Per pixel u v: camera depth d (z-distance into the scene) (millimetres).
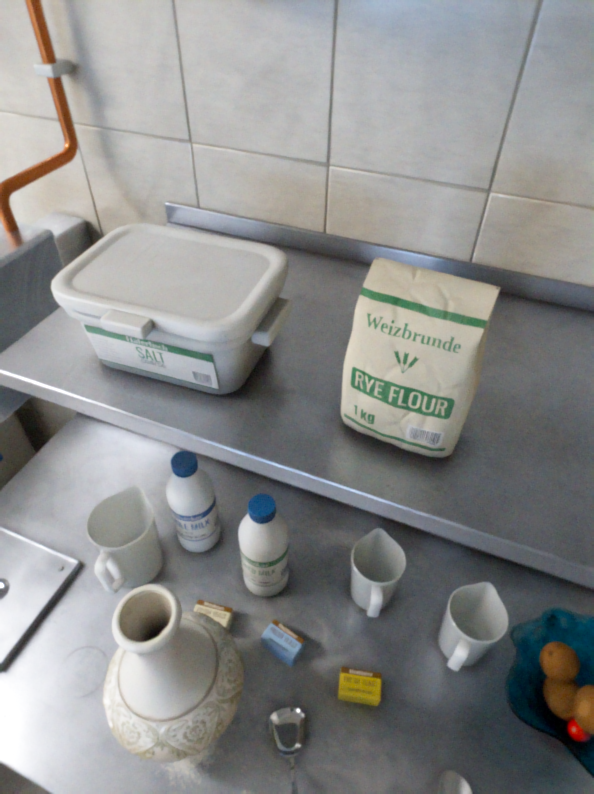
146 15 643
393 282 412
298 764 791
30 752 800
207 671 720
